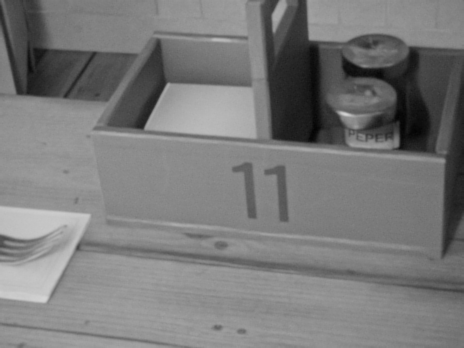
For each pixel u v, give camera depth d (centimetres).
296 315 66.3
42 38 252.0
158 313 67.4
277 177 68.3
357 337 64.4
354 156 66.0
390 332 64.5
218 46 78.5
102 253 72.4
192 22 239.9
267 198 69.5
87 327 66.9
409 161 65.2
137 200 72.4
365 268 68.9
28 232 74.3
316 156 66.7
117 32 246.1
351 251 70.3
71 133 83.9
